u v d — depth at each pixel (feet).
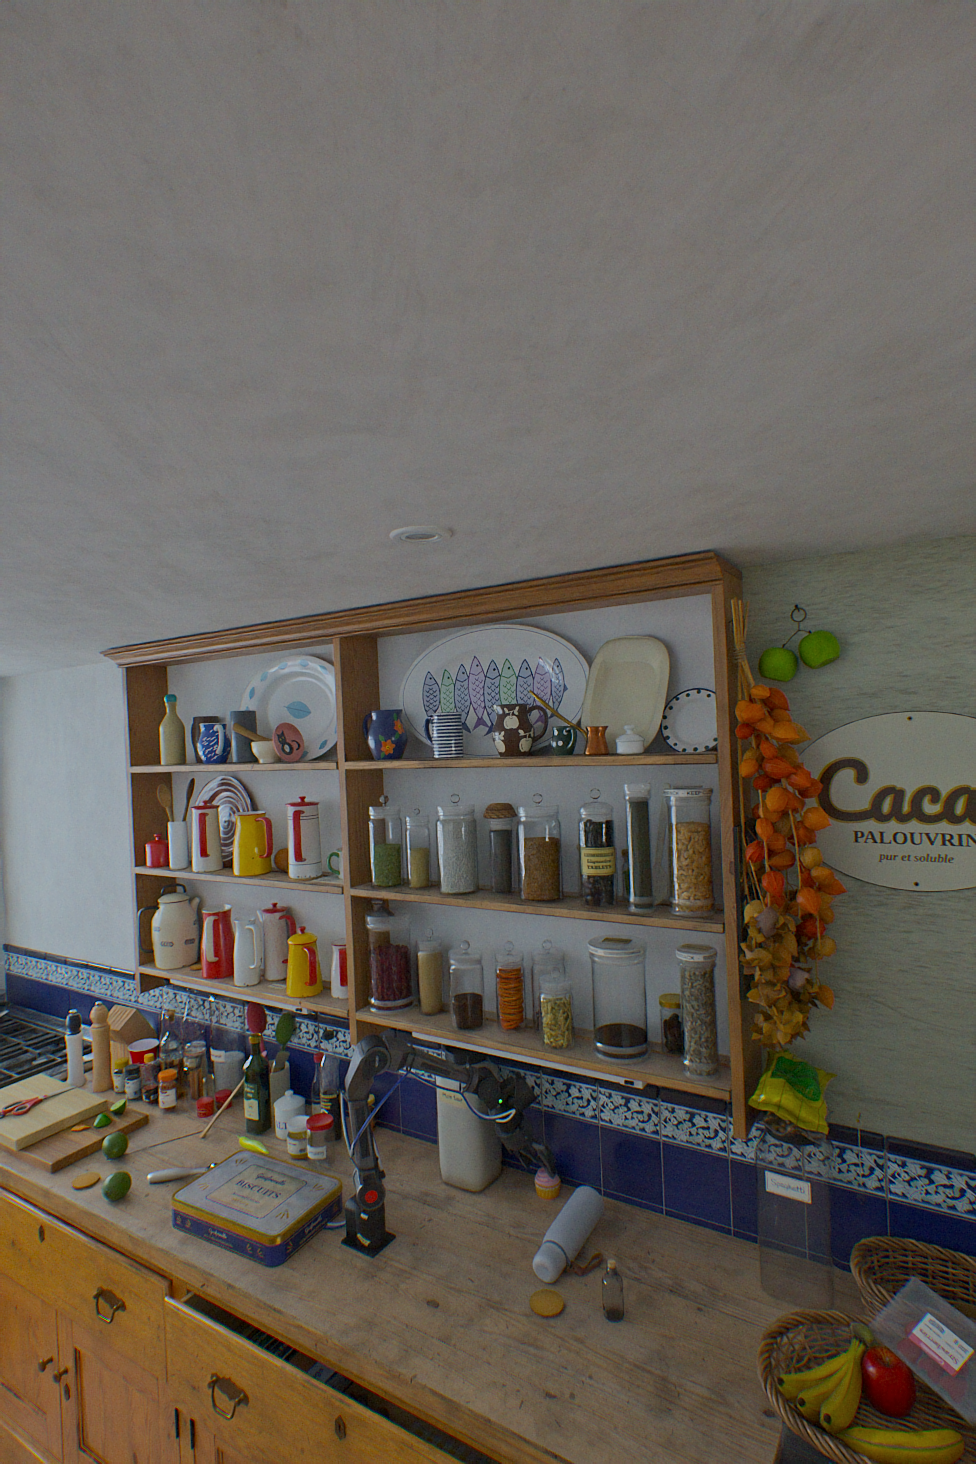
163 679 8.627
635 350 2.163
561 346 2.122
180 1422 5.603
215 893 8.330
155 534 3.820
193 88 1.238
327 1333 4.663
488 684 6.341
